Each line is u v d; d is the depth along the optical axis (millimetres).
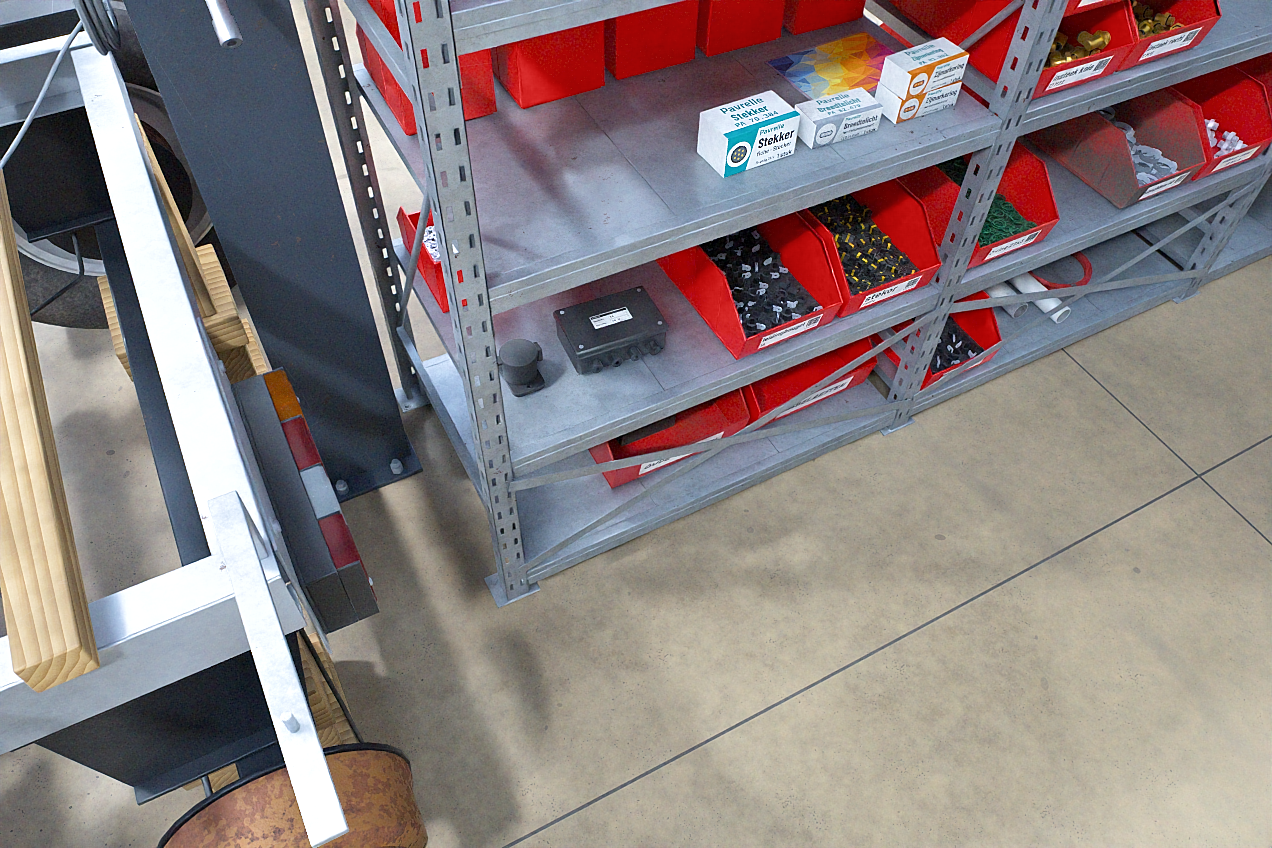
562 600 1864
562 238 1313
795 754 1683
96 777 1625
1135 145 2076
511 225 1327
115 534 1932
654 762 1668
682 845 1581
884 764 1675
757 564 1926
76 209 1850
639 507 1922
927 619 1856
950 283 1806
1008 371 2241
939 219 1864
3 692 900
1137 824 1617
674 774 1656
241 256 1510
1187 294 2439
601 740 1691
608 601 1865
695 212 1355
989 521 2004
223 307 1842
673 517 1948
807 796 1637
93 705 982
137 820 1582
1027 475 2083
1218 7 1621
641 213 1351
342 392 1831
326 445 1914
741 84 1567
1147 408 2214
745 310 1719
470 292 1227
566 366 1674
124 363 1782
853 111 1446
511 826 1594
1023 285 2320
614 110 1511
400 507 1991
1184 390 2253
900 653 1810
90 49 1623
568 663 1782
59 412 2129
